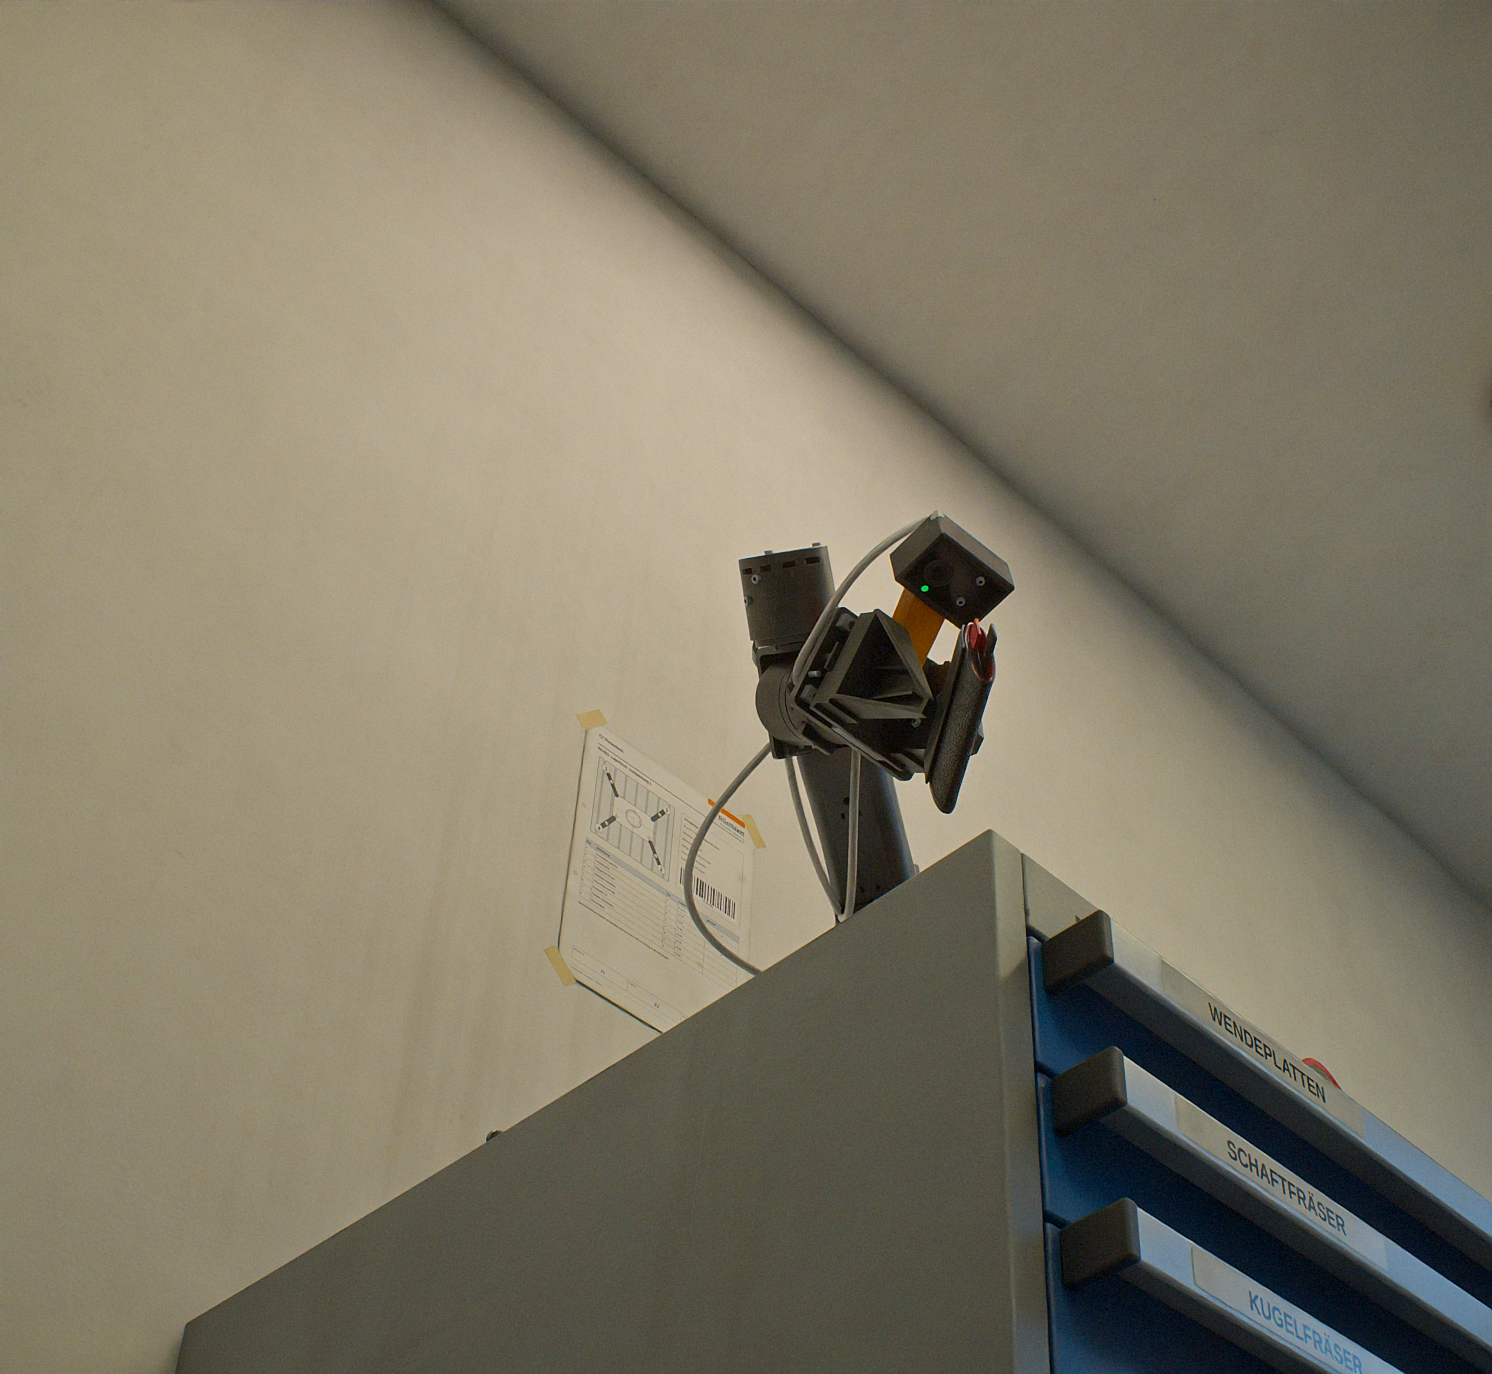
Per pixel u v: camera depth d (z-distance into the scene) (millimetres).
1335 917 3016
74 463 1662
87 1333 1264
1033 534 2939
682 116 2605
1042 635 2788
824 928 2079
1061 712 2709
